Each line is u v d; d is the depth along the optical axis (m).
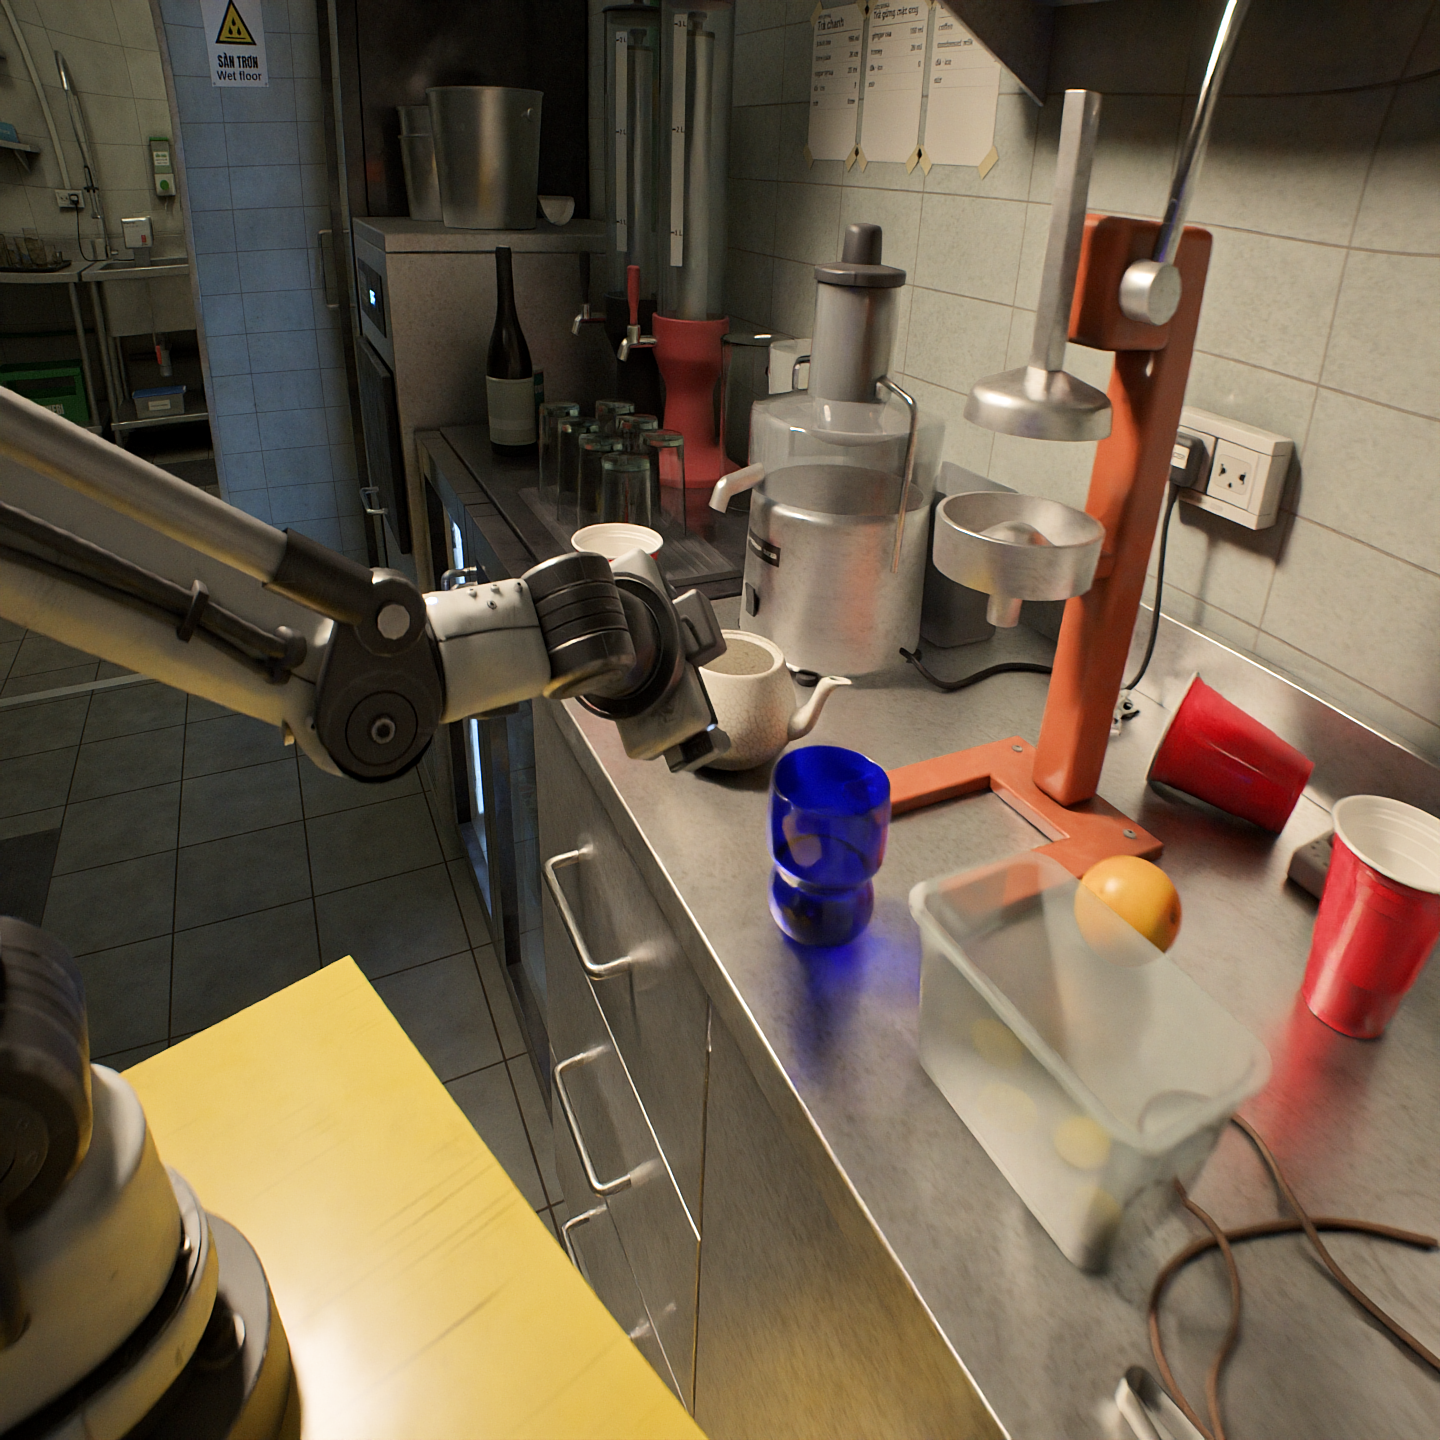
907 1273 0.439
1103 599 0.679
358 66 1.968
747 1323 0.683
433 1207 0.537
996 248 1.086
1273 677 0.825
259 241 2.532
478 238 1.699
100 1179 0.344
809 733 0.863
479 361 1.781
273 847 2.199
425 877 2.135
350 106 1.992
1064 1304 0.426
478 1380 0.457
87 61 4.574
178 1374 0.393
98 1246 0.337
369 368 1.927
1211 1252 0.448
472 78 2.084
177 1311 0.372
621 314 1.661
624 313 1.658
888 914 0.654
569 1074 1.168
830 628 0.920
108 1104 0.366
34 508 0.266
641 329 1.668
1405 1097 0.530
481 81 2.095
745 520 1.393
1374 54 0.681
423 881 2.123
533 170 1.791
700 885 0.670
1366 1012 0.558
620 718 0.477
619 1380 0.462
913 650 0.984
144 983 1.809
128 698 2.748
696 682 0.517
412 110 1.864
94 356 5.056
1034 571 0.585
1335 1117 0.517
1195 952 0.636
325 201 2.573
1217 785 0.754
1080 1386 0.393
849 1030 0.563
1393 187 0.679
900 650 0.954
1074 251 0.556
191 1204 0.412
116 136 4.725
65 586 0.275
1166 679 0.934
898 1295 0.445
